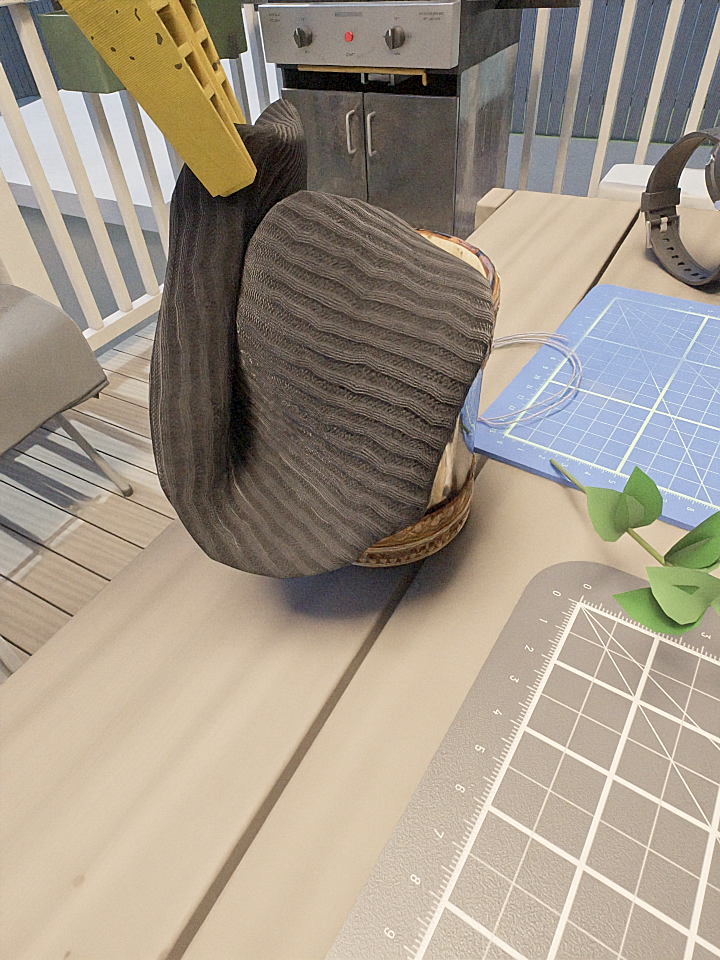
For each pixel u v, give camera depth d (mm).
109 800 176
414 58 1571
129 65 138
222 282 169
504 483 261
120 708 197
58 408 1248
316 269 155
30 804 177
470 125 1747
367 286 155
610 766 171
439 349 154
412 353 154
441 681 196
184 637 215
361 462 166
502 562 230
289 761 183
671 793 166
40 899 160
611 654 196
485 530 242
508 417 288
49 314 1242
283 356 165
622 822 161
